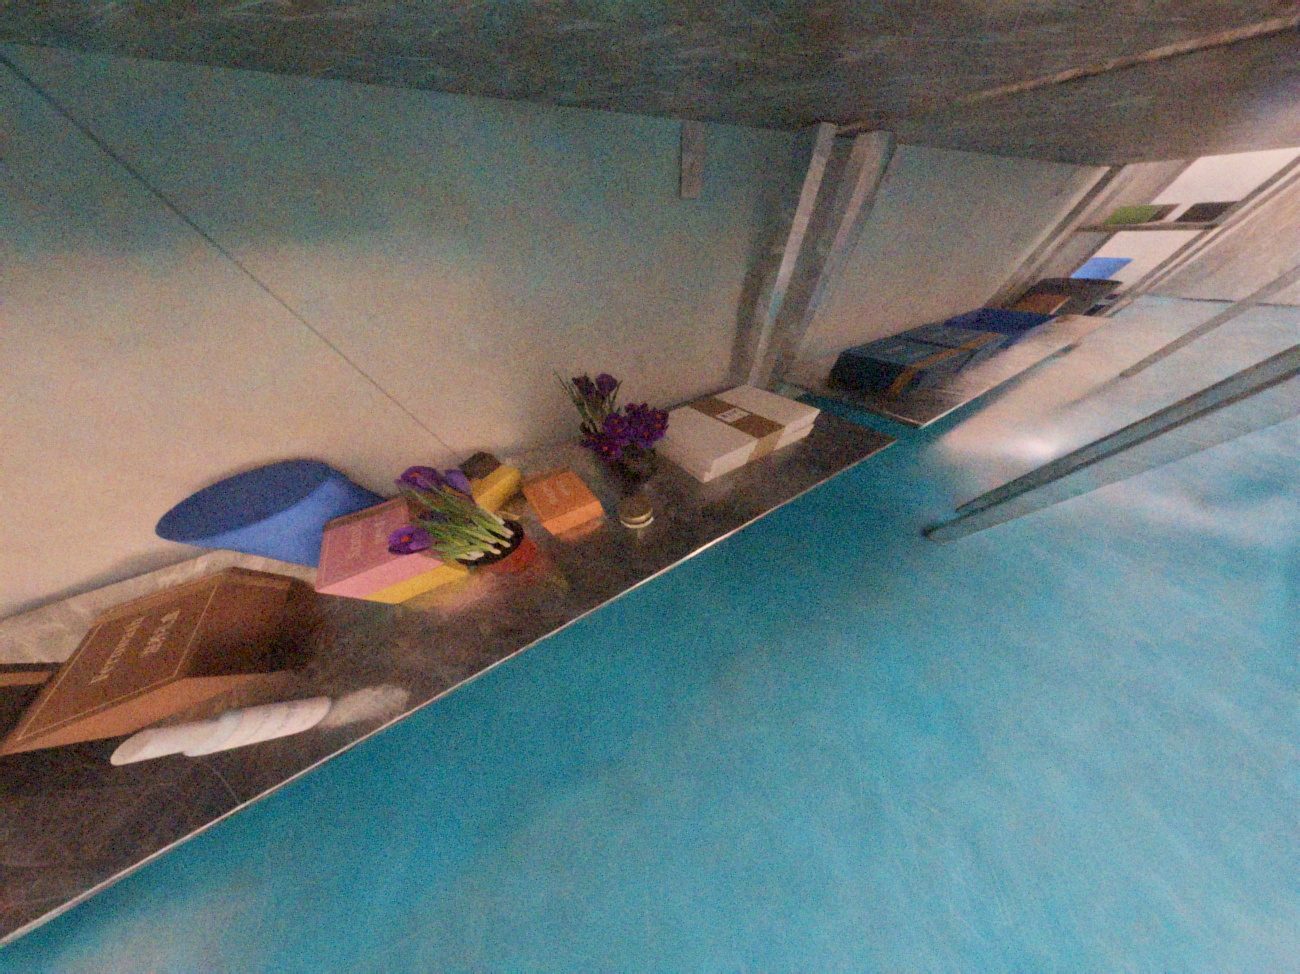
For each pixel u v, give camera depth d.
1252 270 1.862
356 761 0.392
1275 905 0.287
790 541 0.635
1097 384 1.137
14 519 0.328
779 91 0.293
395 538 0.248
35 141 0.200
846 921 0.289
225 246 0.267
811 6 0.179
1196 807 0.335
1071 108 0.387
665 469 0.539
